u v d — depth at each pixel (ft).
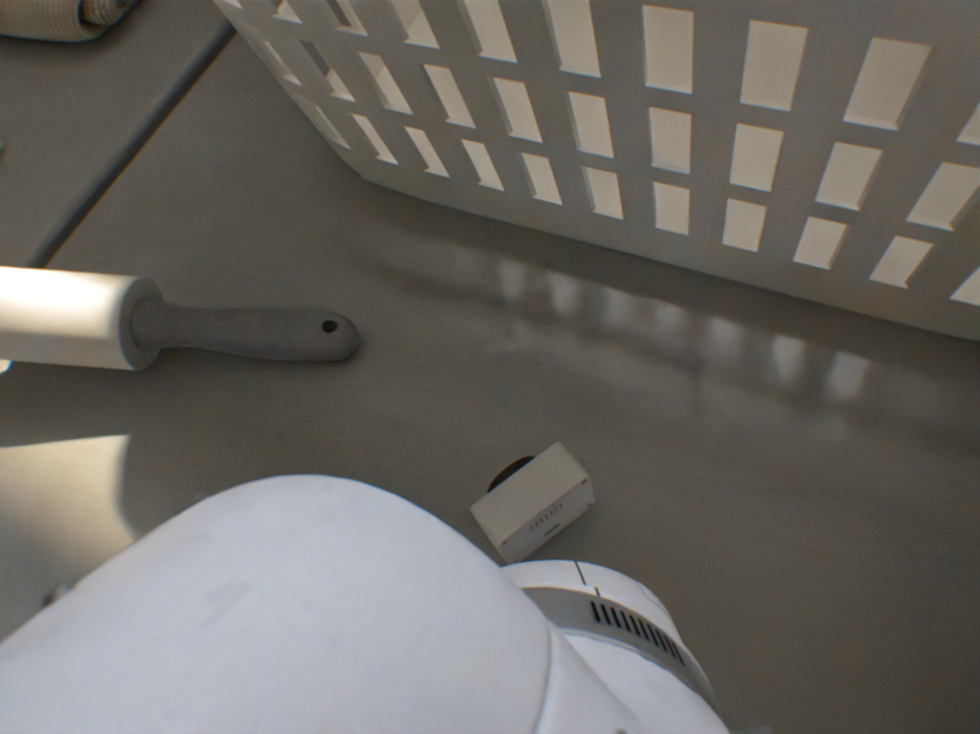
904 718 1.016
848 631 1.075
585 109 1.592
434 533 0.318
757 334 1.307
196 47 1.952
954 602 1.068
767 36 1.593
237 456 1.383
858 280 1.204
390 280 1.502
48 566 1.351
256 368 1.464
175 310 1.427
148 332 1.406
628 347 1.341
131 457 1.423
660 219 1.432
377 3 1.067
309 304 1.511
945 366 1.223
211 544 0.262
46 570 1.348
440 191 1.511
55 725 0.183
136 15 2.063
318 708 0.214
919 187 0.964
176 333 1.409
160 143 1.809
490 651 0.274
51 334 1.380
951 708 1.012
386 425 1.357
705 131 1.032
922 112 0.856
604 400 1.303
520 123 1.607
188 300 1.572
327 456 1.350
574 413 1.302
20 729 0.182
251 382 1.451
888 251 1.316
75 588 0.268
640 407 1.285
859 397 1.225
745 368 1.283
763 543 1.150
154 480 1.391
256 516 0.285
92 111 1.909
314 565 0.259
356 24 1.666
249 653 0.216
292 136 1.738
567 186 1.301
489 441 1.307
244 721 0.199
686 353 1.315
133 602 0.229
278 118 1.774
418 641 0.254
